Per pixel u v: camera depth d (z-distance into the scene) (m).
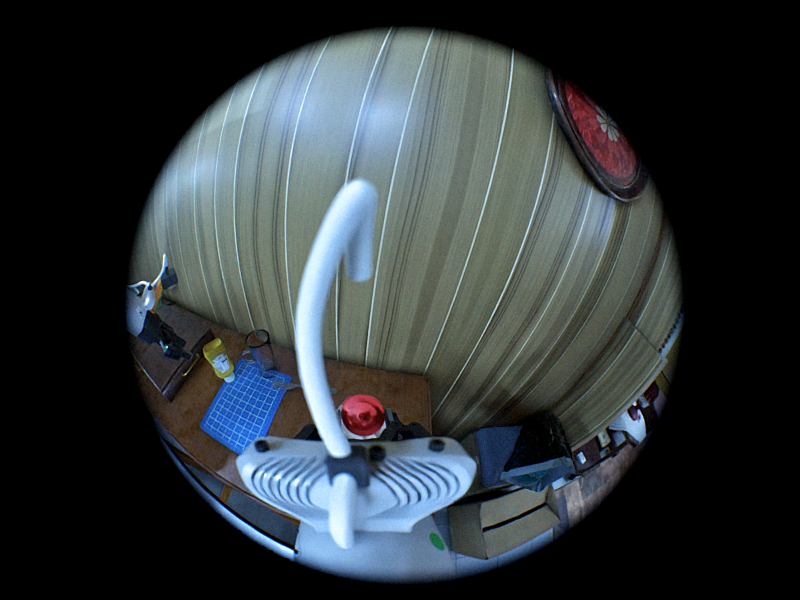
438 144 0.311
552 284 0.464
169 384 0.250
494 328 0.552
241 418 0.348
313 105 0.247
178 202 0.309
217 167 0.288
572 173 0.293
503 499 0.563
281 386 0.478
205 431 0.256
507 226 0.395
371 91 0.239
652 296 0.362
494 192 0.357
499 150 0.303
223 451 0.247
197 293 0.525
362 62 0.185
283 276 0.483
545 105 0.205
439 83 0.223
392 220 0.406
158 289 0.162
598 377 0.620
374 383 0.584
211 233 0.399
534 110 0.224
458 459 0.052
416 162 0.336
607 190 0.261
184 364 0.337
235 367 0.468
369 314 0.539
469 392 0.731
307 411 0.447
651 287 0.368
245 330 0.608
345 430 0.416
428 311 0.527
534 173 0.318
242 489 0.193
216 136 0.227
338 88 0.227
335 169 0.343
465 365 0.640
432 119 0.279
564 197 0.333
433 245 0.433
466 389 0.718
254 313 0.559
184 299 0.547
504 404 0.800
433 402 0.772
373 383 0.584
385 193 0.374
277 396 0.450
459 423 0.897
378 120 0.283
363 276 0.052
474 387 0.712
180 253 0.422
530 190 0.342
